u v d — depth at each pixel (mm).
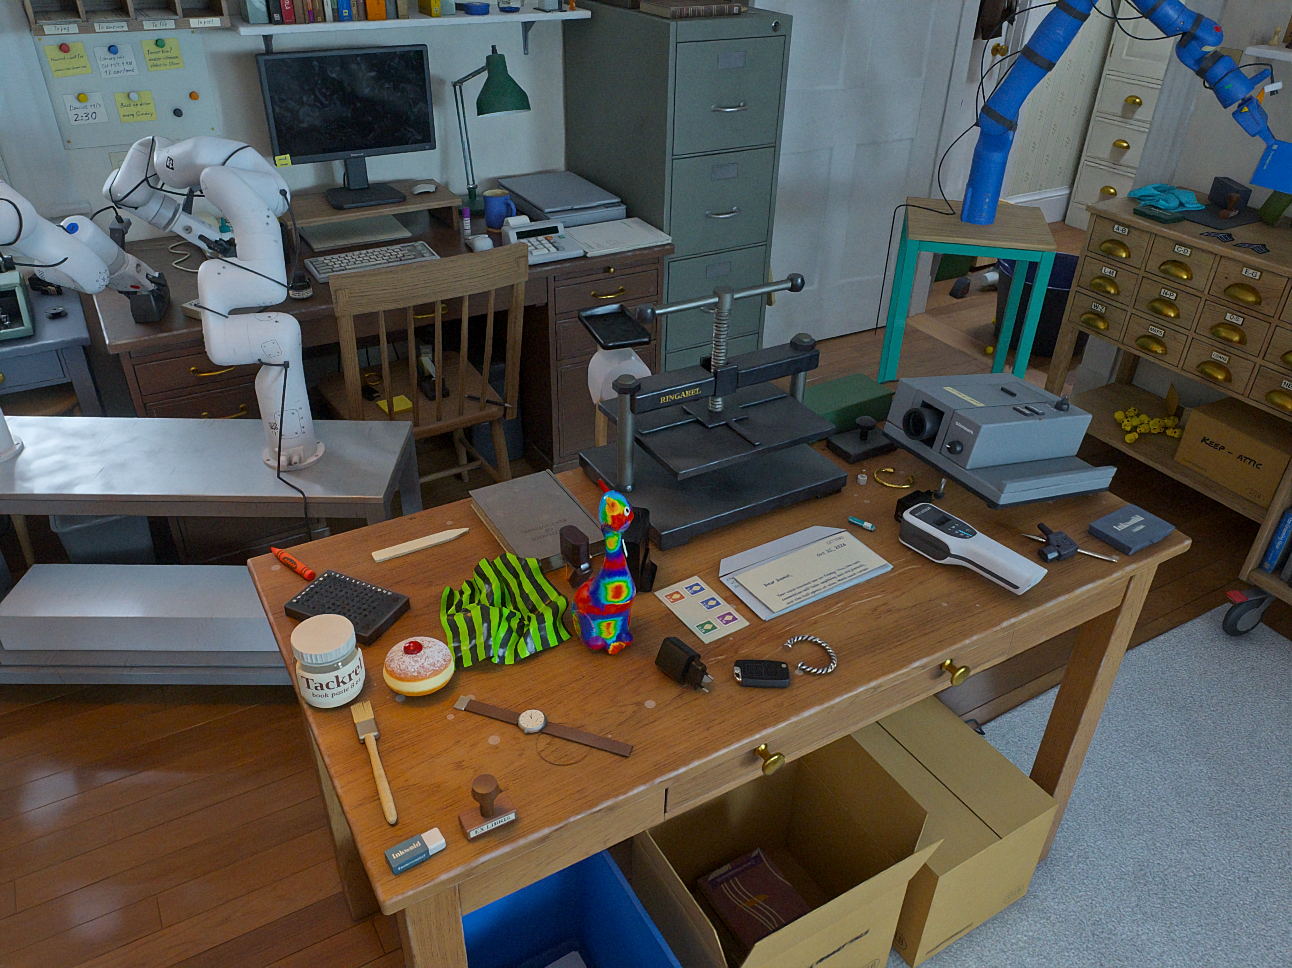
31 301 2581
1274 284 2486
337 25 2574
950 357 3990
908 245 2677
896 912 1667
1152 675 2422
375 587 1355
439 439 3332
